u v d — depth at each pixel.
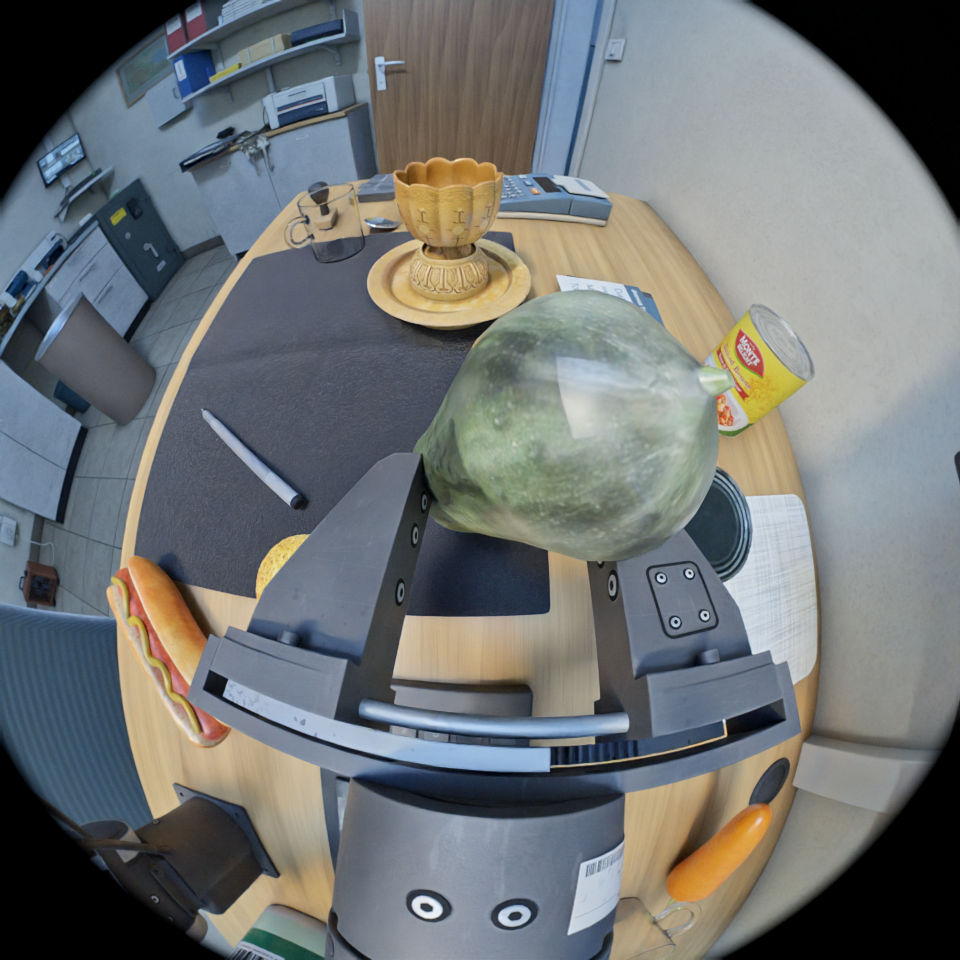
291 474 0.209
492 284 0.251
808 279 0.174
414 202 0.156
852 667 0.115
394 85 0.741
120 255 0.919
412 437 0.222
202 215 1.313
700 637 0.056
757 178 0.178
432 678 0.170
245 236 1.321
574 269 0.310
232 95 0.570
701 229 0.323
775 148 0.123
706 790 0.127
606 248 0.336
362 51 0.587
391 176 0.386
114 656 0.198
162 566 0.175
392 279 0.249
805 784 0.088
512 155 1.197
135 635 0.120
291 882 0.080
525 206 0.331
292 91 0.592
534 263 0.309
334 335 0.254
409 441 0.221
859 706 0.086
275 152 0.881
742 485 0.223
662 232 0.383
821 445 0.201
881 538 0.120
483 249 0.263
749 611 0.182
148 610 0.128
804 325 0.200
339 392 0.233
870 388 0.130
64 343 0.497
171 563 0.177
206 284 1.415
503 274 0.257
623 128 0.408
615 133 0.447
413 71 0.678
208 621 0.169
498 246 0.263
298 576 0.074
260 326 0.262
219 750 0.130
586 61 0.607
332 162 1.034
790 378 0.150
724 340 0.200
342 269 0.294
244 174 0.935
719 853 0.057
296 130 0.801
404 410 0.229
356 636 0.063
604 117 0.459
